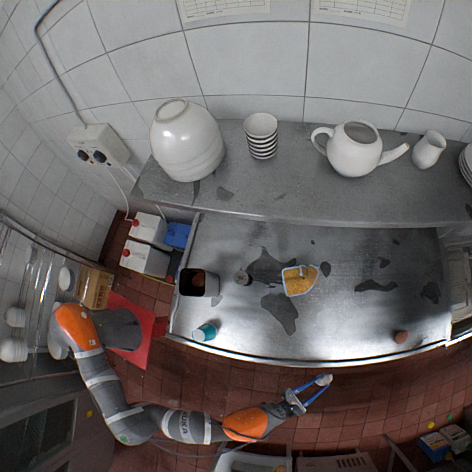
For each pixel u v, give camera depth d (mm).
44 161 920
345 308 714
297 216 387
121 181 1164
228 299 762
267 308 738
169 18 351
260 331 676
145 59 442
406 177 427
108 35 364
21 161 675
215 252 896
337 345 616
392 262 815
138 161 902
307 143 502
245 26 373
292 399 370
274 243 919
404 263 802
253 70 465
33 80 430
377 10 297
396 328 619
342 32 358
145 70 472
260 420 270
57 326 239
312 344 630
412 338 569
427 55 347
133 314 640
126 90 533
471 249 856
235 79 492
